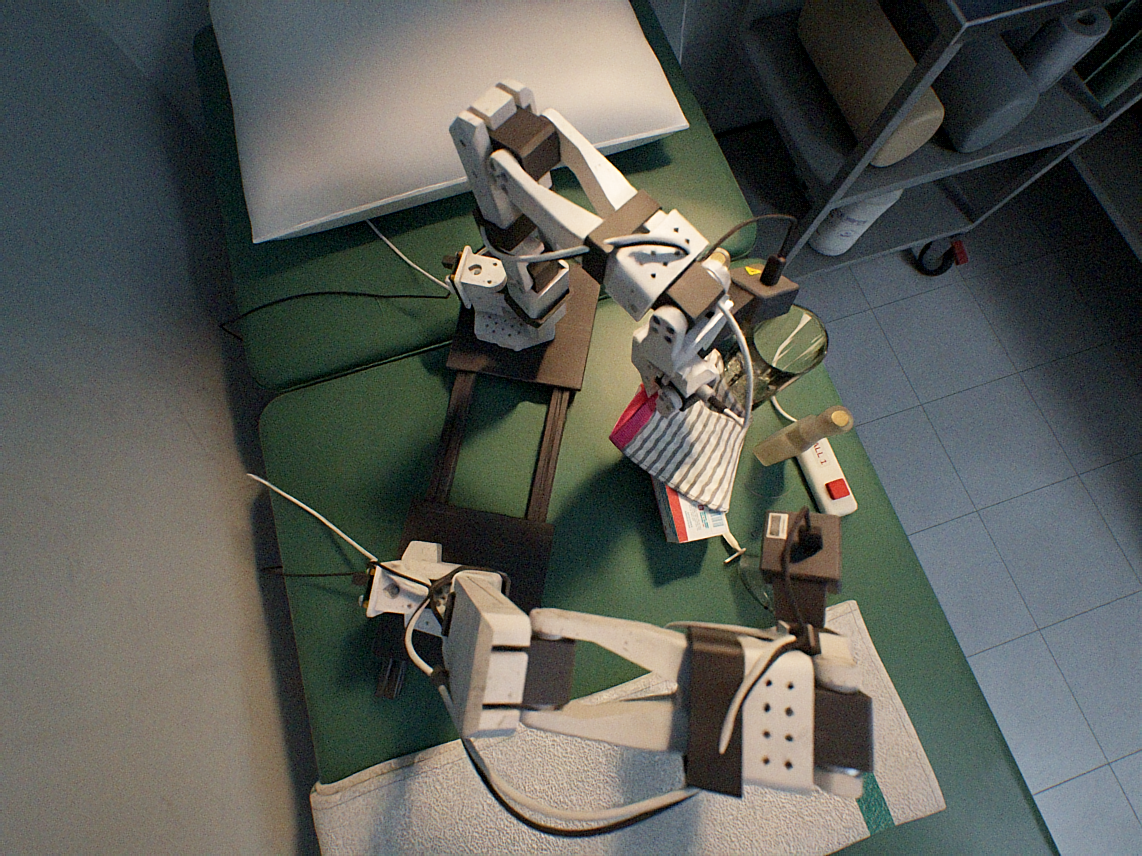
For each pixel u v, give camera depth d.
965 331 1.204
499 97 0.246
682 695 0.197
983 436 1.138
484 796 0.410
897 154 0.762
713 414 0.432
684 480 0.420
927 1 0.532
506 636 0.191
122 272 0.551
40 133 0.500
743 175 1.110
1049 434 1.141
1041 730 0.988
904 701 0.438
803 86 0.834
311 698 0.441
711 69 1.035
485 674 0.186
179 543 0.510
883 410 1.152
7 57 0.489
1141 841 0.942
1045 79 0.803
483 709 0.187
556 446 0.472
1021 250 1.262
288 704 0.597
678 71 0.620
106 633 0.406
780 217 0.266
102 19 0.645
